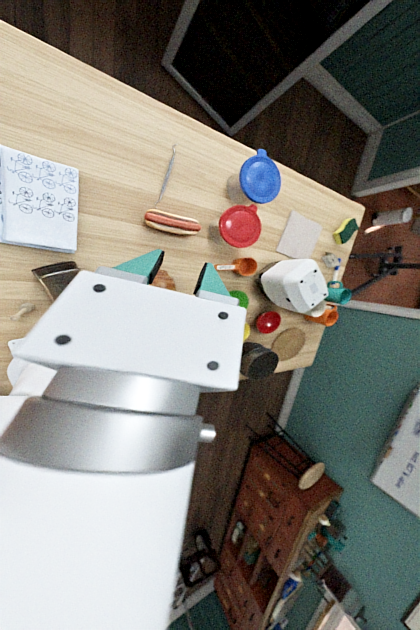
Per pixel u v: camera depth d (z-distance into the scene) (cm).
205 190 51.0
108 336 9.4
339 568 208.6
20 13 79.8
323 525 199.3
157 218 44.3
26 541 5.1
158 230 48.8
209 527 276.5
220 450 232.8
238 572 267.0
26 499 5.6
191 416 9.3
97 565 5.3
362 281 262.0
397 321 170.7
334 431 213.0
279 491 212.0
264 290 64.5
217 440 224.3
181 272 54.8
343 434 205.7
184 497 7.7
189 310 11.4
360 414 193.2
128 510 6.0
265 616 223.9
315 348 98.8
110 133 39.3
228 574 285.1
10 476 6.0
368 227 231.4
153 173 44.7
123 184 42.8
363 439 191.1
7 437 6.9
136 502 6.2
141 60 100.2
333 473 213.8
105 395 7.6
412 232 283.3
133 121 40.3
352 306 198.0
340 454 208.0
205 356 10.2
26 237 37.1
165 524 6.6
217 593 306.4
